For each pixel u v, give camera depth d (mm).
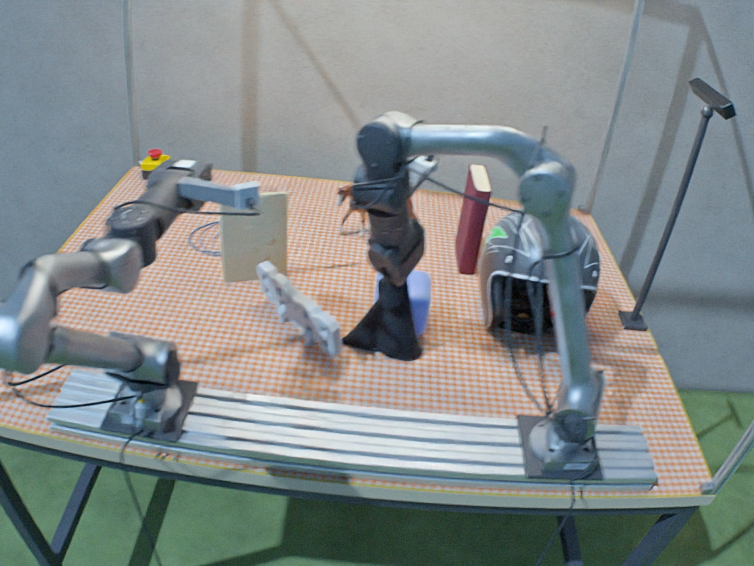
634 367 1159
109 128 1835
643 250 1955
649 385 1116
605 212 1886
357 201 831
